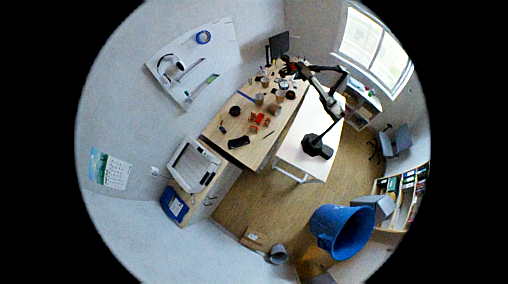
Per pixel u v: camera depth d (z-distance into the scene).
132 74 0.269
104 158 0.232
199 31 0.426
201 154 0.836
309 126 0.904
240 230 1.282
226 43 0.673
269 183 1.495
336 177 1.365
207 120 1.096
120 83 0.220
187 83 0.650
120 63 0.145
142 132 0.520
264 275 0.593
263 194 1.449
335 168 1.417
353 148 1.465
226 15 0.457
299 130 0.903
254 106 1.094
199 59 0.598
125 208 0.361
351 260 0.454
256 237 1.104
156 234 0.455
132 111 0.388
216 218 1.379
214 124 1.077
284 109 1.040
